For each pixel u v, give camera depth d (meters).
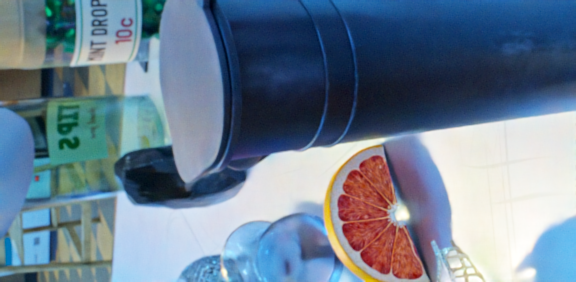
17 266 4.474
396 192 0.528
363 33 0.240
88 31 0.724
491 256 0.457
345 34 0.237
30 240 6.126
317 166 0.613
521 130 0.424
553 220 0.413
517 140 0.428
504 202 0.442
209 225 0.815
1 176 0.151
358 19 0.242
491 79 0.268
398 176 0.524
